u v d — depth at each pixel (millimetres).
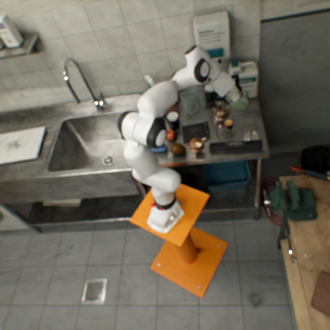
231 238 2375
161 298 2222
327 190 1518
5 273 2613
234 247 2328
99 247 2569
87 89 2160
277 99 2167
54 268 2543
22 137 2199
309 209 1456
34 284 2496
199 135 1862
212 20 1632
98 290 2354
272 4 1638
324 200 1491
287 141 2523
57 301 2372
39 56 1957
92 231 2675
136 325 2150
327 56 1875
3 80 2128
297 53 1867
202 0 1630
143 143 1194
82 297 2345
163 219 1623
